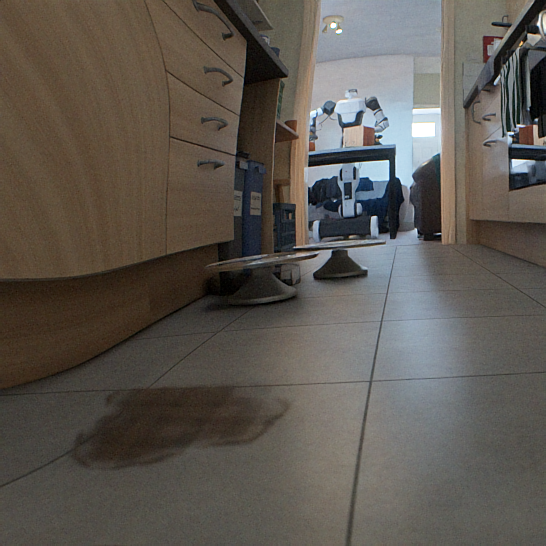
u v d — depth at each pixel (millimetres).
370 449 364
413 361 583
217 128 1022
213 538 237
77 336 574
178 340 717
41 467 287
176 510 256
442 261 1807
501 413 430
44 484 265
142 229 704
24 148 461
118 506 245
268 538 247
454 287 1156
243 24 1005
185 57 776
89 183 534
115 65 596
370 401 459
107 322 665
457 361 581
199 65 836
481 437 384
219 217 1160
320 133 5728
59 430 351
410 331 730
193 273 1122
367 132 3665
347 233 4020
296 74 2376
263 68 1386
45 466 288
